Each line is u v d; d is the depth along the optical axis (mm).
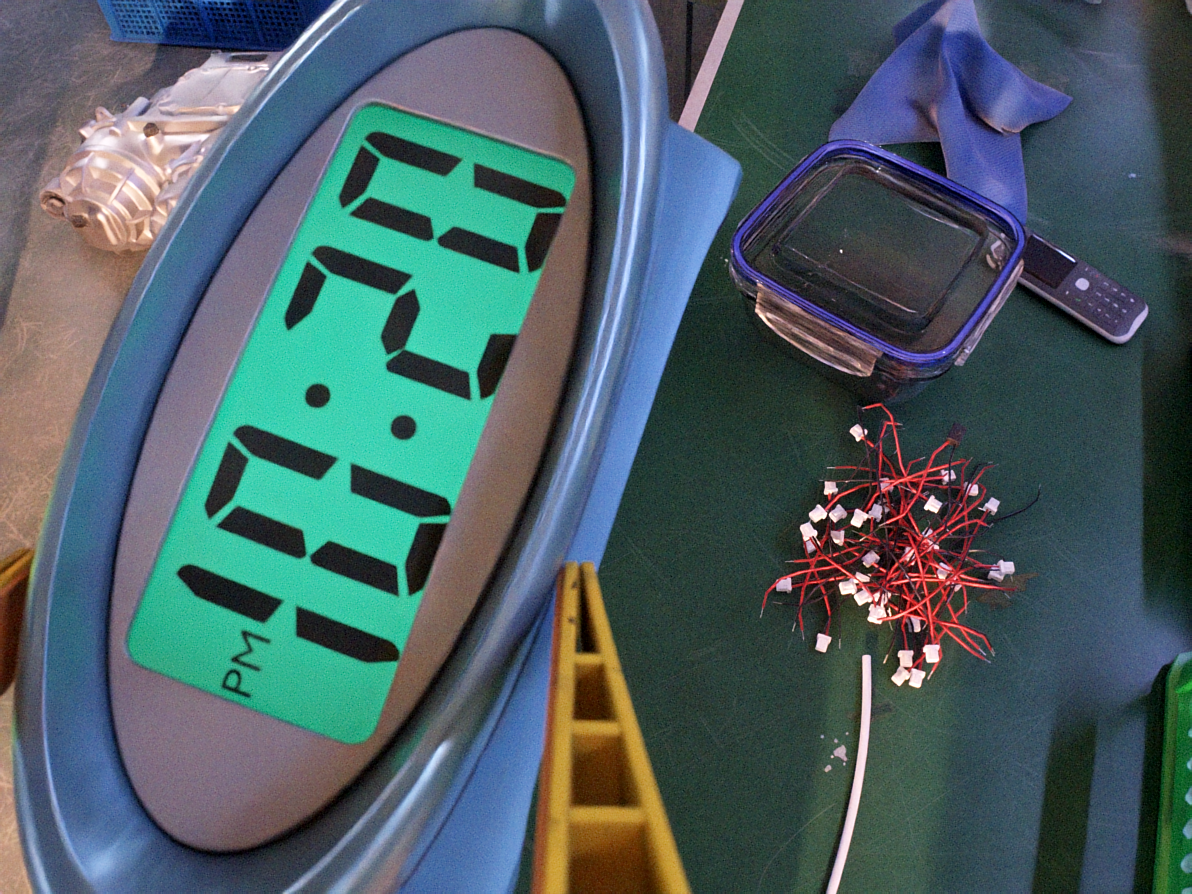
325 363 139
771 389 586
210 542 131
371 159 147
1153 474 539
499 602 119
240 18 2020
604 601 514
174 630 128
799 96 742
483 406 140
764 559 523
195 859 118
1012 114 690
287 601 131
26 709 111
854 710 474
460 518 132
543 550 122
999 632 492
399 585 133
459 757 118
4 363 1612
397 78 148
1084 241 646
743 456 560
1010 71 683
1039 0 820
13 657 122
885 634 496
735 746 468
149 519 128
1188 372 579
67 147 1951
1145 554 511
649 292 156
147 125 1529
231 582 130
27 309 1683
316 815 123
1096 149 700
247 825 120
